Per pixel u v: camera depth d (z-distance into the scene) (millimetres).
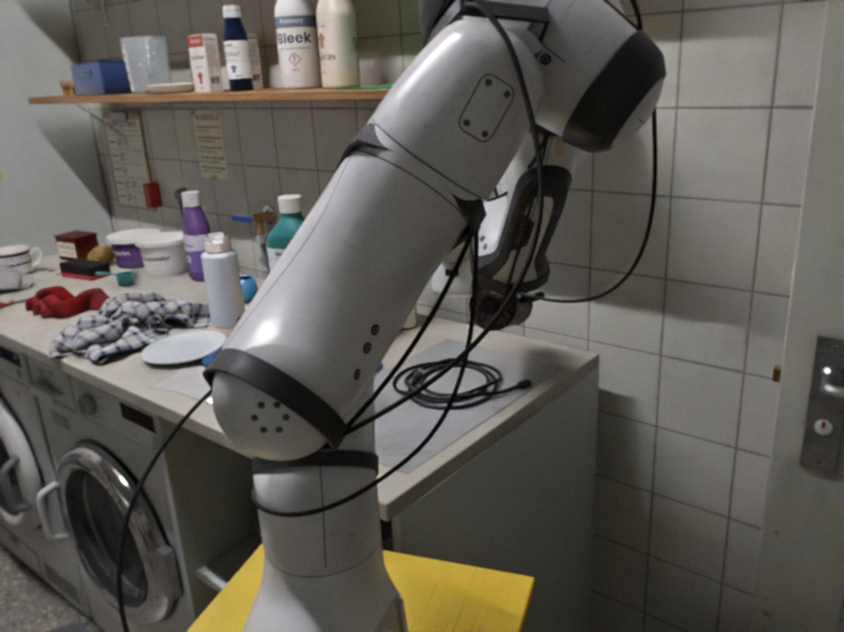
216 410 517
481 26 513
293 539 622
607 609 1627
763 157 1158
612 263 1378
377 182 525
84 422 1651
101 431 1605
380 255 534
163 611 1602
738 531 1371
